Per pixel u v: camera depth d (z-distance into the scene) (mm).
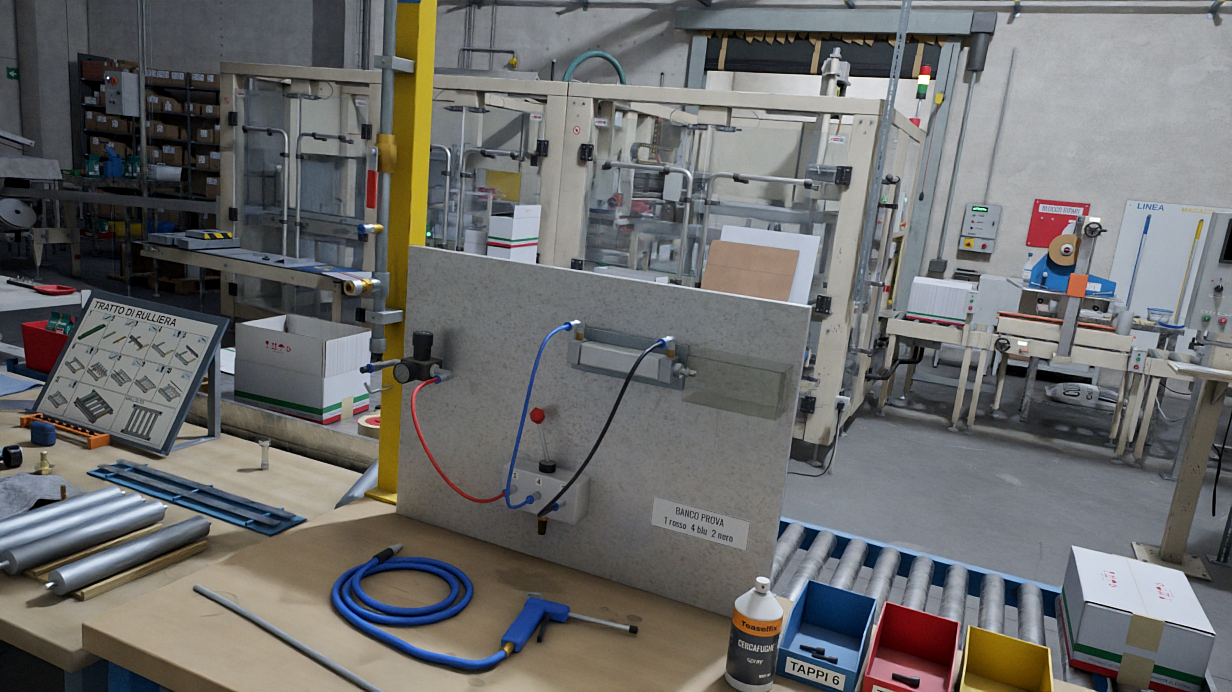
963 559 3872
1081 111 7882
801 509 4273
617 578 1410
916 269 8545
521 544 1482
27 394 2219
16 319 6565
